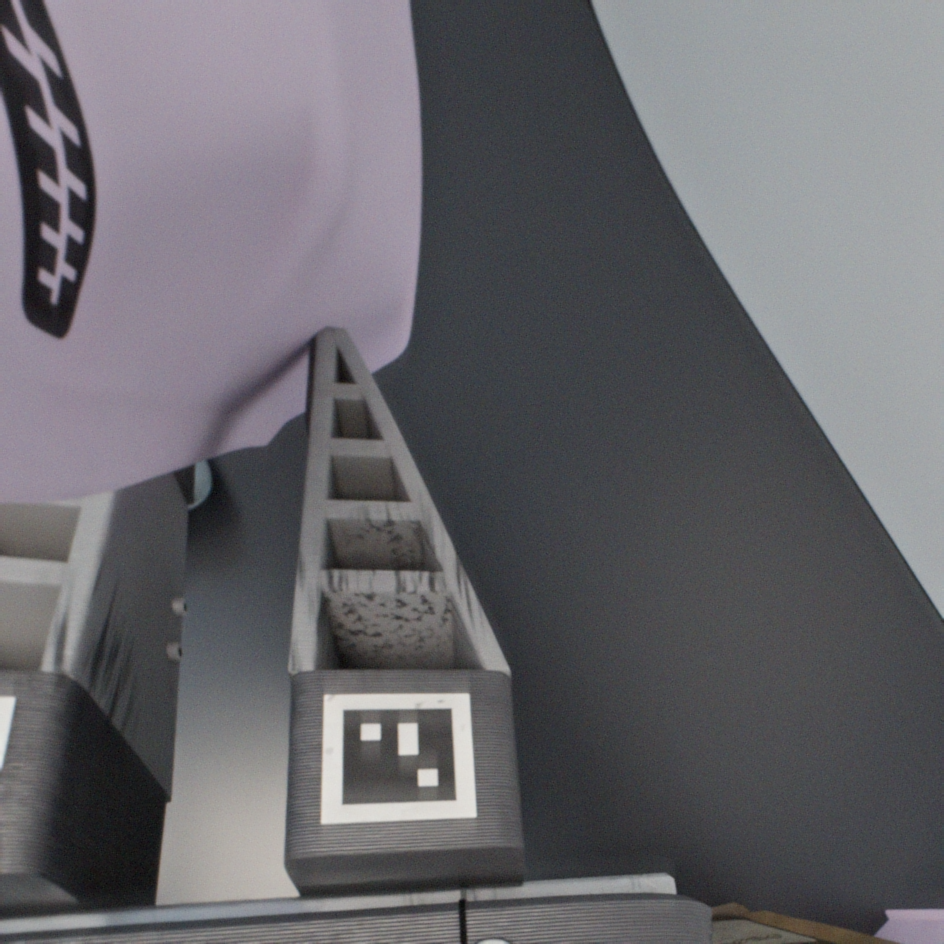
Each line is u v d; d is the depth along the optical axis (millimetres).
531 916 79
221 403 105
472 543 423
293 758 84
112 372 61
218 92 66
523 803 431
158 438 81
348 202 100
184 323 73
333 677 88
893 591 491
